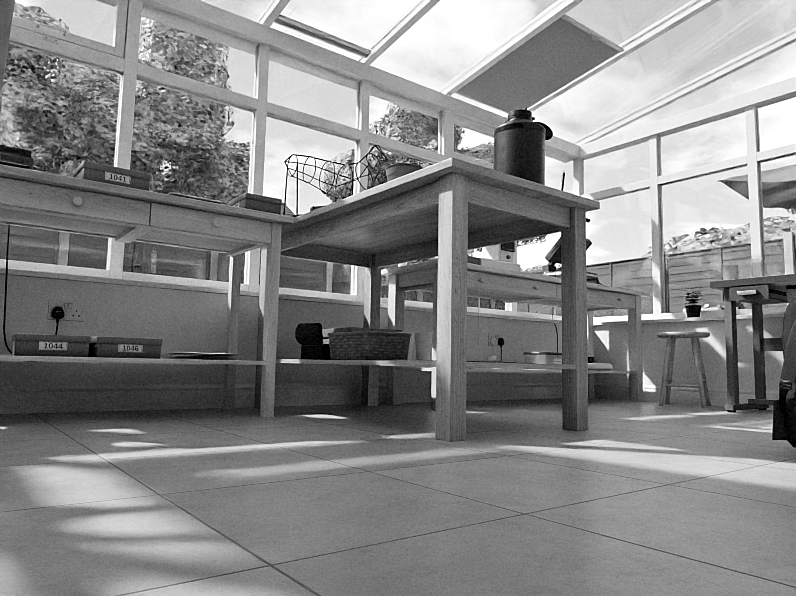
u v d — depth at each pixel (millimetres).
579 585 665
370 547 788
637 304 4394
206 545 781
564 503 1064
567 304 2355
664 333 3916
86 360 2171
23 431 1908
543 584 666
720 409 3668
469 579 677
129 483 1155
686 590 656
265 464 1401
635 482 1272
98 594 611
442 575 689
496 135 2349
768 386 3792
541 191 2181
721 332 4049
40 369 2557
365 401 3400
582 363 2320
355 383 3513
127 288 2794
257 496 1069
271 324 2617
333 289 9388
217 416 2557
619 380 4626
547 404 3824
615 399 4590
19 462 1354
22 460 1381
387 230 2866
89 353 2343
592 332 4718
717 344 4064
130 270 7582
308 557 742
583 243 2380
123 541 790
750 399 3523
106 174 2248
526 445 1831
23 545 763
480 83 4236
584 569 718
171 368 2889
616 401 4320
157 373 2848
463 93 4343
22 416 2375
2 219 2365
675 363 4285
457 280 1949
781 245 7604
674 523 940
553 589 652
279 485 1168
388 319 3593
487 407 3444
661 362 4369
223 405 2934
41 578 651
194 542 793
